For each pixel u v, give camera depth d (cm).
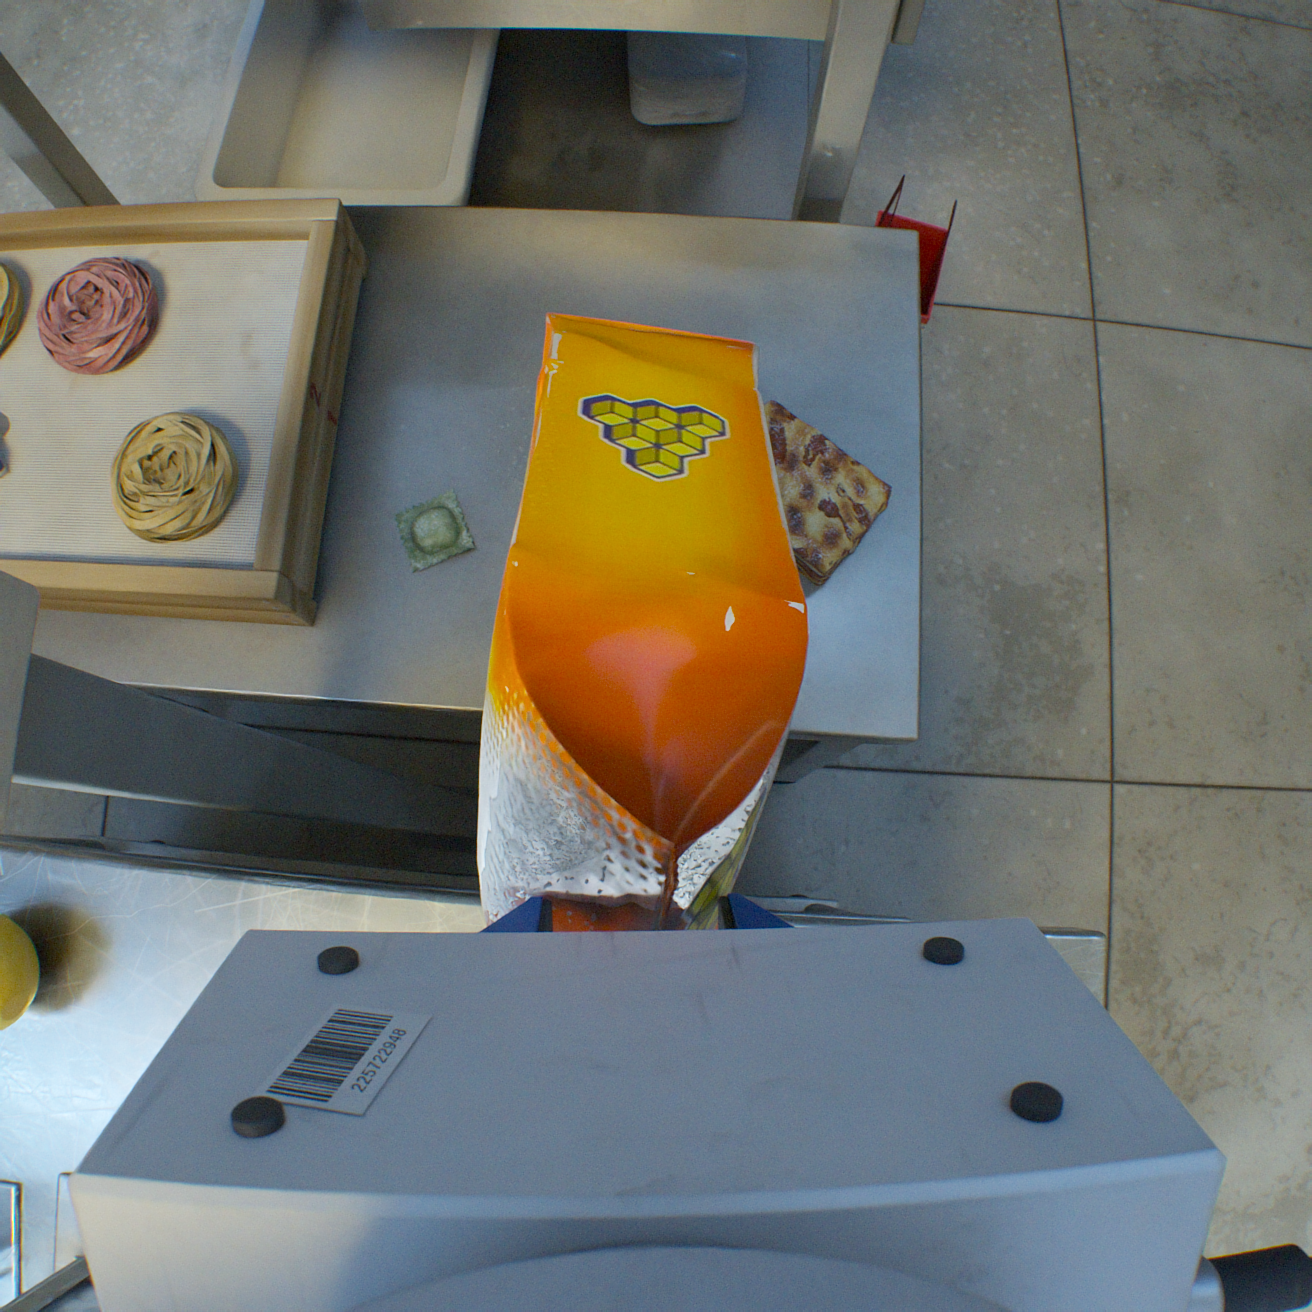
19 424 73.7
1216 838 129.3
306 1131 11.1
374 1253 10.1
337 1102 11.6
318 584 76.8
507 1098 11.8
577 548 23.9
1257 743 131.6
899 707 73.9
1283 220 147.2
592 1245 10.1
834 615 75.3
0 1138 44.8
